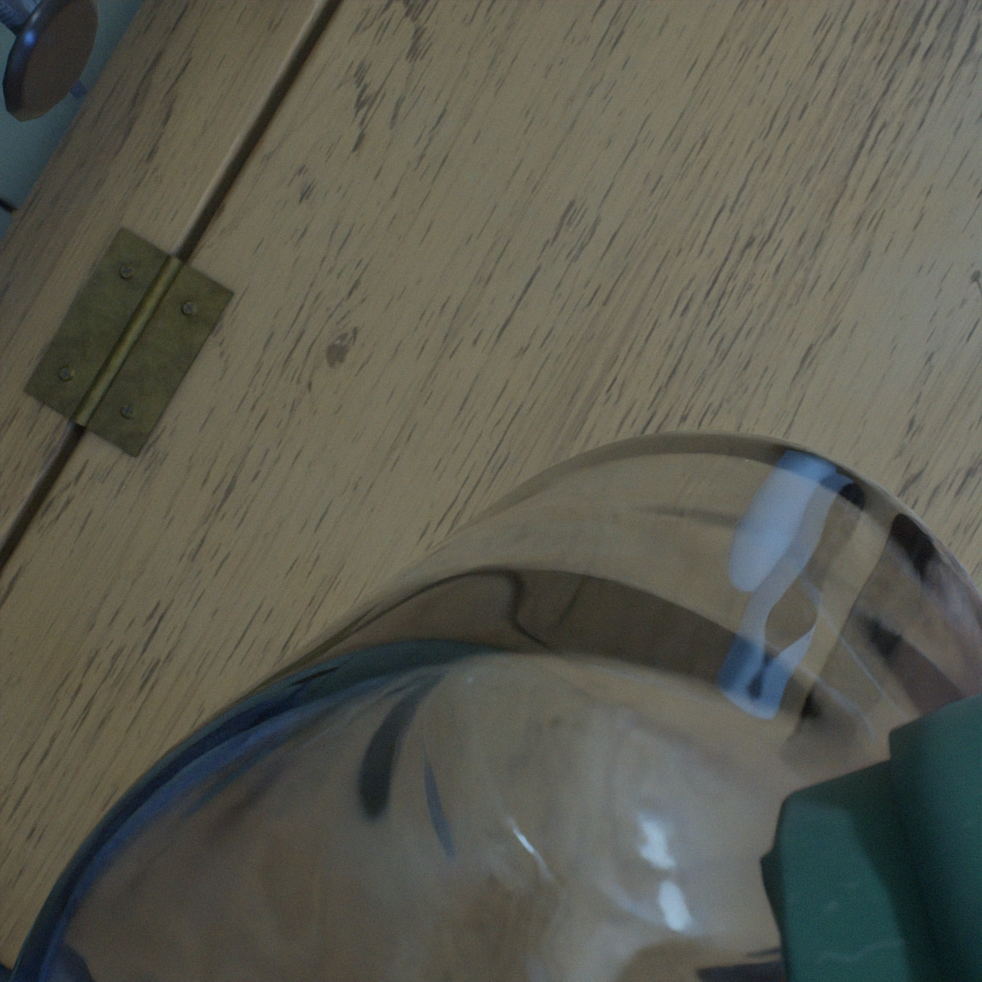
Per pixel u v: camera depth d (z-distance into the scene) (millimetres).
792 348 641
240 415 657
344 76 664
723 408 642
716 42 652
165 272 659
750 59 651
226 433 657
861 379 638
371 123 662
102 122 671
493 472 647
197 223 667
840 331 640
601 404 646
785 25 651
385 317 655
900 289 639
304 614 649
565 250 651
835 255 642
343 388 655
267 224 662
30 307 667
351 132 662
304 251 660
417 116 660
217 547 654
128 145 669
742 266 645
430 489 649
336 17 666
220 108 667
